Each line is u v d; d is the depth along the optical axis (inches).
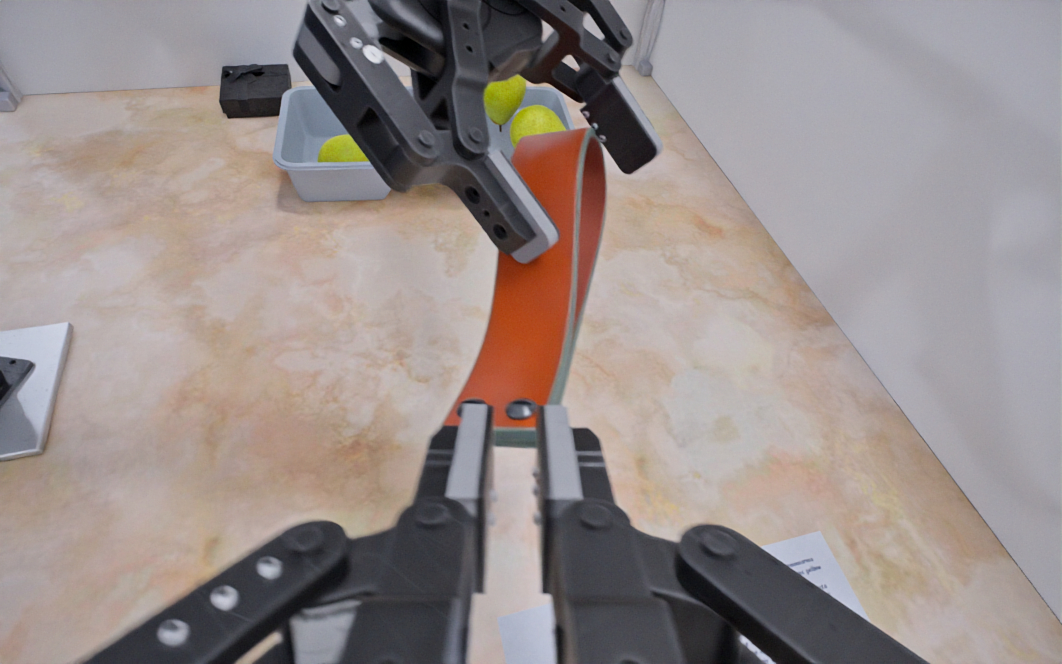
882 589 18.71
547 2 8.55
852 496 20.66
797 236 27.34
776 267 27.77
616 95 9.42
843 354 24.77
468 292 24.85
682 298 25.88
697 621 3.27
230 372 21.29
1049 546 18.56
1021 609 18.76
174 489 18.46
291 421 20.32
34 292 22.63
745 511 19.91
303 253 25.31
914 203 21.22
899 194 21.76
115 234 24.91
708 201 30.44
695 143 33.71
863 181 23.23
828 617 2.90
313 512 18.44
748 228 29.38
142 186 26.92
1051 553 18.53
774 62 26.98
